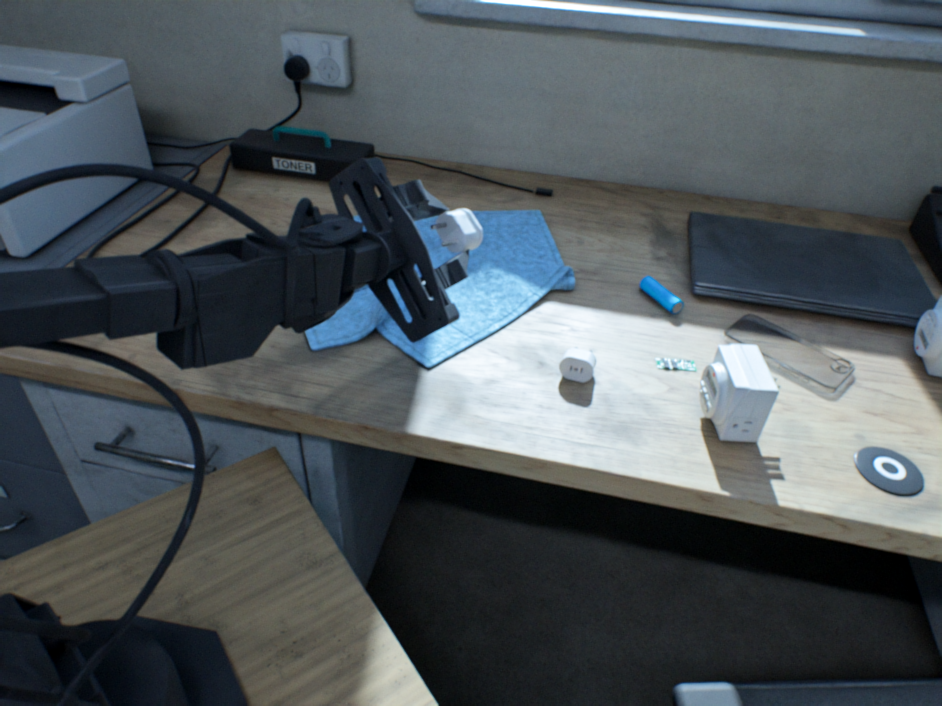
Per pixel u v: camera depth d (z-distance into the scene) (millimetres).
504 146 1287
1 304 307
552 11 1099
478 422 750
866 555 1505
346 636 606
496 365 828
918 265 1059
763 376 711
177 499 718
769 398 699
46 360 804
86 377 800
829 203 1214
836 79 1093
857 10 1093
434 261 992
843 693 811
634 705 1231
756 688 817
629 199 1204
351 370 811
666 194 1226
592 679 1266
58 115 1045
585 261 1030
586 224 1124
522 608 1374
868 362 861
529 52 1174
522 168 1305
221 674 567
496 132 1274
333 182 550
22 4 1334
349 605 630
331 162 1184
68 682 431
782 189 1218
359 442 759
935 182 1153
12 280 329
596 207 1175
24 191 327
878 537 668
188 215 1097
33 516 1272
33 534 1316
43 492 1209
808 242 1054
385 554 1461
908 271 996
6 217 978
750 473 706
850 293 943
